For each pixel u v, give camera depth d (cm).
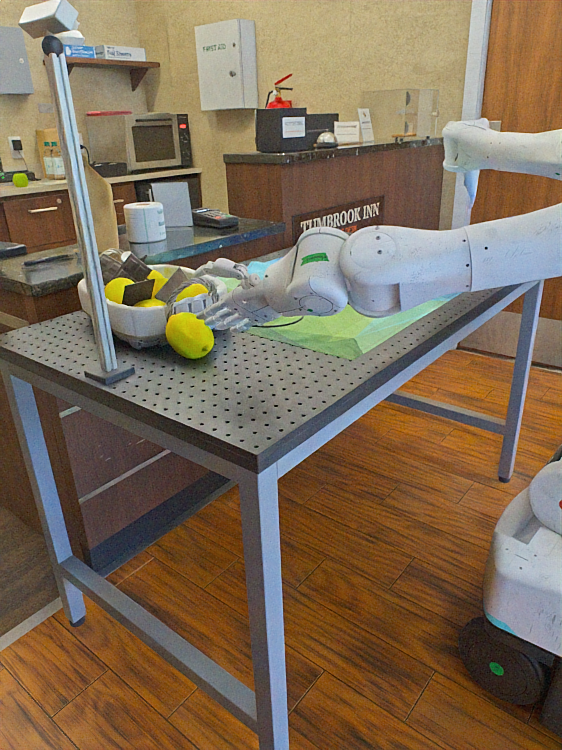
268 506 76.3
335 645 135.3
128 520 163.1
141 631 115.2
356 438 222.1
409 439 220.0
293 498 188.4
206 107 335.1
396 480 195.8
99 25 346.5
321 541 168.7
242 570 159.0
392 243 66.2
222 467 77.0
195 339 94.5
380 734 115.4
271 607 83.4
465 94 253.7
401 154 237.0
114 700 124.3
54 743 116.1
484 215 270.9
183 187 173.9
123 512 160.9
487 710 119.2
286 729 97.6
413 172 249.1
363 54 278.4
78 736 117.2
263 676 89.7
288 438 74.2
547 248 63.2
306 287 68.1
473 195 152.2
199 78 330.9
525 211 258.6
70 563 133.1
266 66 315.6
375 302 70.2
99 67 348.5
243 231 171.3
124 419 89.6
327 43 288.2
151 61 369.3
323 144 203.9
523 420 230.4
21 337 112.1
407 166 243.5
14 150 322.8
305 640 136.9
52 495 127.5
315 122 241.2
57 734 117.8
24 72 311.7
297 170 185.9
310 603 147.3
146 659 133.6
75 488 146.0
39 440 121.6
